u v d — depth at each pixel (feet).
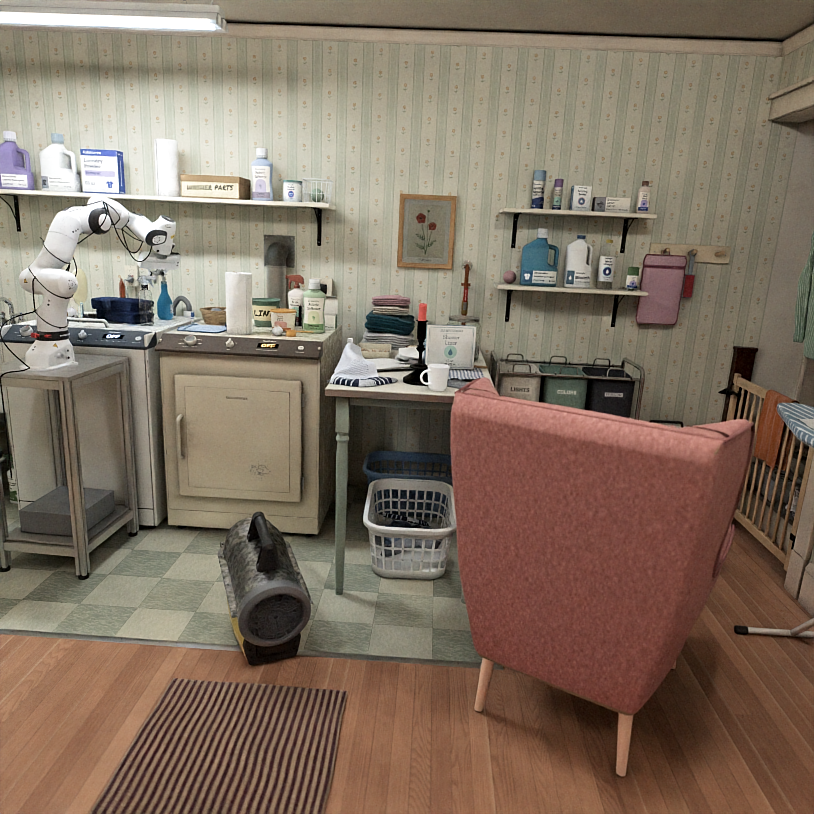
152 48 10.986
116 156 10.965
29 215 11.792
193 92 11.127
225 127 11.242
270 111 11.140
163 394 9.844
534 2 9.327
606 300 11.643
